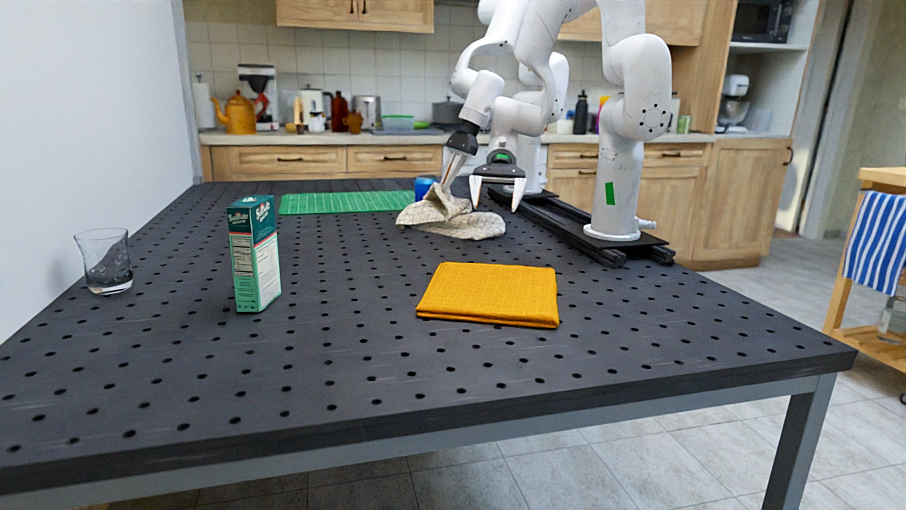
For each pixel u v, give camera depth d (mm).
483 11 1412
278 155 2477
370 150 2569
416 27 2670
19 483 486
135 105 1293
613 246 1080
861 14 3753
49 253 838
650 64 951
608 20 1014
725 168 3111
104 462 500
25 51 802
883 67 3867
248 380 625
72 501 515
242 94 2729
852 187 4149
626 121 997
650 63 950
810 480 1554
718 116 3212
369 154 2580
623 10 991
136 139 1285
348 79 2978
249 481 1506
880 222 1891
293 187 1836
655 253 1103
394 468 1569
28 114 800
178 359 669
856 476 1574
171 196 1568
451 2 2906
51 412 557
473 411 595
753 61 3406
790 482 801
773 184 3243
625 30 1003
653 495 1484
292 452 550
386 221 1389
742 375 688
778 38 3079
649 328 785
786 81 3176
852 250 1994
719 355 708
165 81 1577
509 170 1171
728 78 3155
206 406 572
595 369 665
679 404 688
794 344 743
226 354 684
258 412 564
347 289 914
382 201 1623
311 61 2902
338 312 819
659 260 1083
